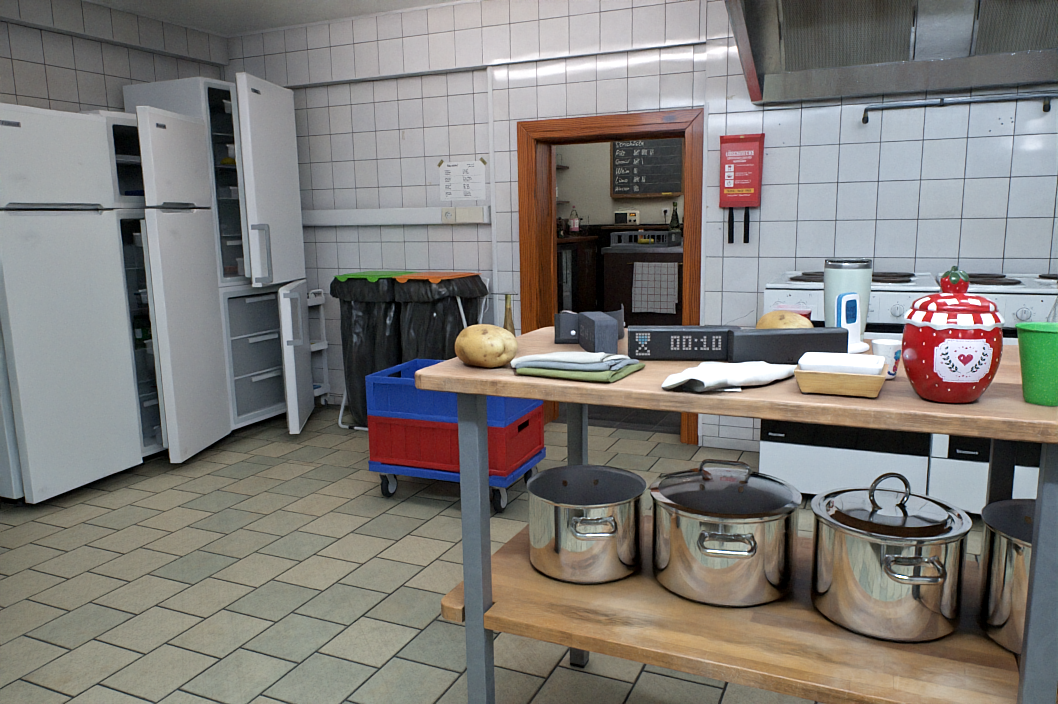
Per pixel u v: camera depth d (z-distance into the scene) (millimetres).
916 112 3248
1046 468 1041
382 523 2961
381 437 3153
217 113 4525
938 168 3249
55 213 3193
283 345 3991
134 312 4129
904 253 3352
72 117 3207
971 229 3236
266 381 4694
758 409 1138
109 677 1990
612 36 3708
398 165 4403
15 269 3004
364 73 4292
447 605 1480
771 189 3530
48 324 3145
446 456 3053
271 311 4589
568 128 3888
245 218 3932
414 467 3126
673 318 5243
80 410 3301
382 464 3172
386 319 4115
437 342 4031
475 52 4005
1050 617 1068
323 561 2642
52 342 3165
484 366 1396
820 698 1213
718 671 1275
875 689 1196
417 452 3100
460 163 4242
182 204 3695
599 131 3833
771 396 1151
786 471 3091
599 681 1934
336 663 2034
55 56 3782
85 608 2349
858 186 3383
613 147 8158
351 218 4531
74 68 3873
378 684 1939
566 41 3803
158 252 3443
